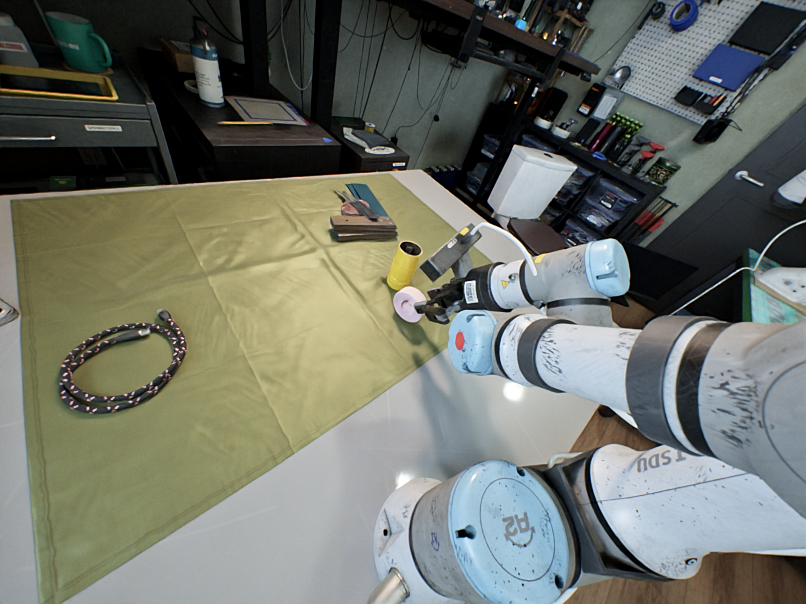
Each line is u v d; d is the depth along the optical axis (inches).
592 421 57.04
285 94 58.66
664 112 79.15
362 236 28.08
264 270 22.36
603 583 39.20
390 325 22.26
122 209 22.50
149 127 27.58
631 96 82.86
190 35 44.88
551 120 96.15
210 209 25.32
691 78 73.21
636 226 88.75
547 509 8.71
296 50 54.73
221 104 35.11
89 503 11.66
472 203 105.62
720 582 43.54
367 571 12.65
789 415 3.57
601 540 8.92
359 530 13.51
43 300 16.36
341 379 18.21
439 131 93.67
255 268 22.10
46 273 17.44
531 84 79.30
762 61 63.92
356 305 22.60
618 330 6.71
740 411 4.09
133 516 11.76
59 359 14.68
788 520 5.93
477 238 17.35
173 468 13.10
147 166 52.70
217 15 45.22
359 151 48.11
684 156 79.12
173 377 15.59
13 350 14.41
